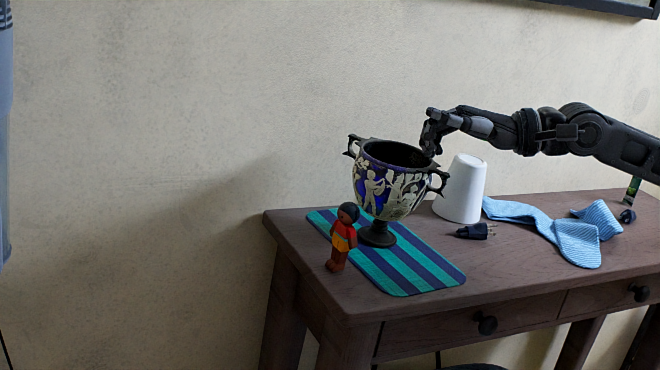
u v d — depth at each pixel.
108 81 0.793
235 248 0.995
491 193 1.213
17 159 0.783
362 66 0.956
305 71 0.915
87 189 0.842
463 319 0.950
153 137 0.853
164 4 0.783
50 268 0.867
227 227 0.971
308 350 1.172
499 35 1.051
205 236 0.960
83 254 0.881
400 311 0.816
